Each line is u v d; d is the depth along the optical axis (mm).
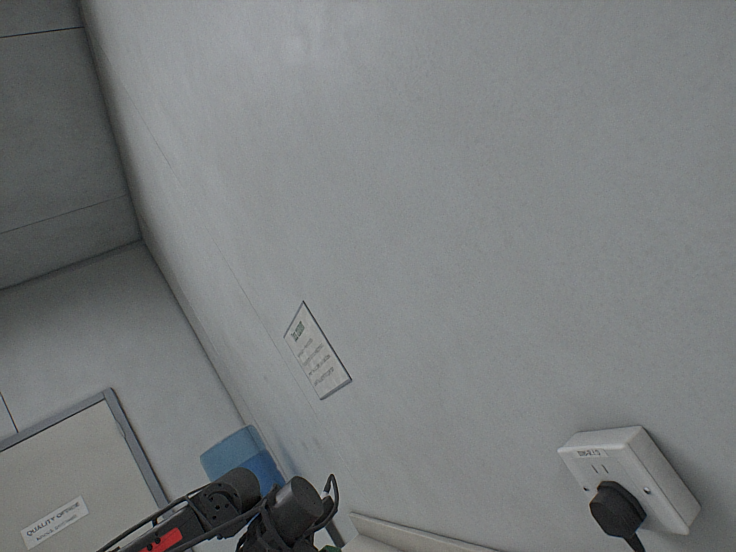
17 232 2417
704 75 262
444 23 391
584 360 423
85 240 2820
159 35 1023
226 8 705
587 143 334
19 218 2336
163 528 589
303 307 1003
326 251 786
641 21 275
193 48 888
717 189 280
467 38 379
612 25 289
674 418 372
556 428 495
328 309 894
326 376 1080
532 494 588
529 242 417
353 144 581
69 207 2477
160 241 2504
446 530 883
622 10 281
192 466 2727
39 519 2374
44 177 2193
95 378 2749
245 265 1261
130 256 3114
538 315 446
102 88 1918
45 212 2406
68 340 2785
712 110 265
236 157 952
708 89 263
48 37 1636
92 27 1570
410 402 769
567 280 400
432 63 420
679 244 312
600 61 303
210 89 908
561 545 583
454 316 561
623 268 353
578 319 409
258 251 1107
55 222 2519
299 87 629
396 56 454
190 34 870
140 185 2225
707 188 284
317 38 547
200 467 2738
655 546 450
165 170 1593
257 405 2169
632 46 285
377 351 790
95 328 2861
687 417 362
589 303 392
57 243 2689
